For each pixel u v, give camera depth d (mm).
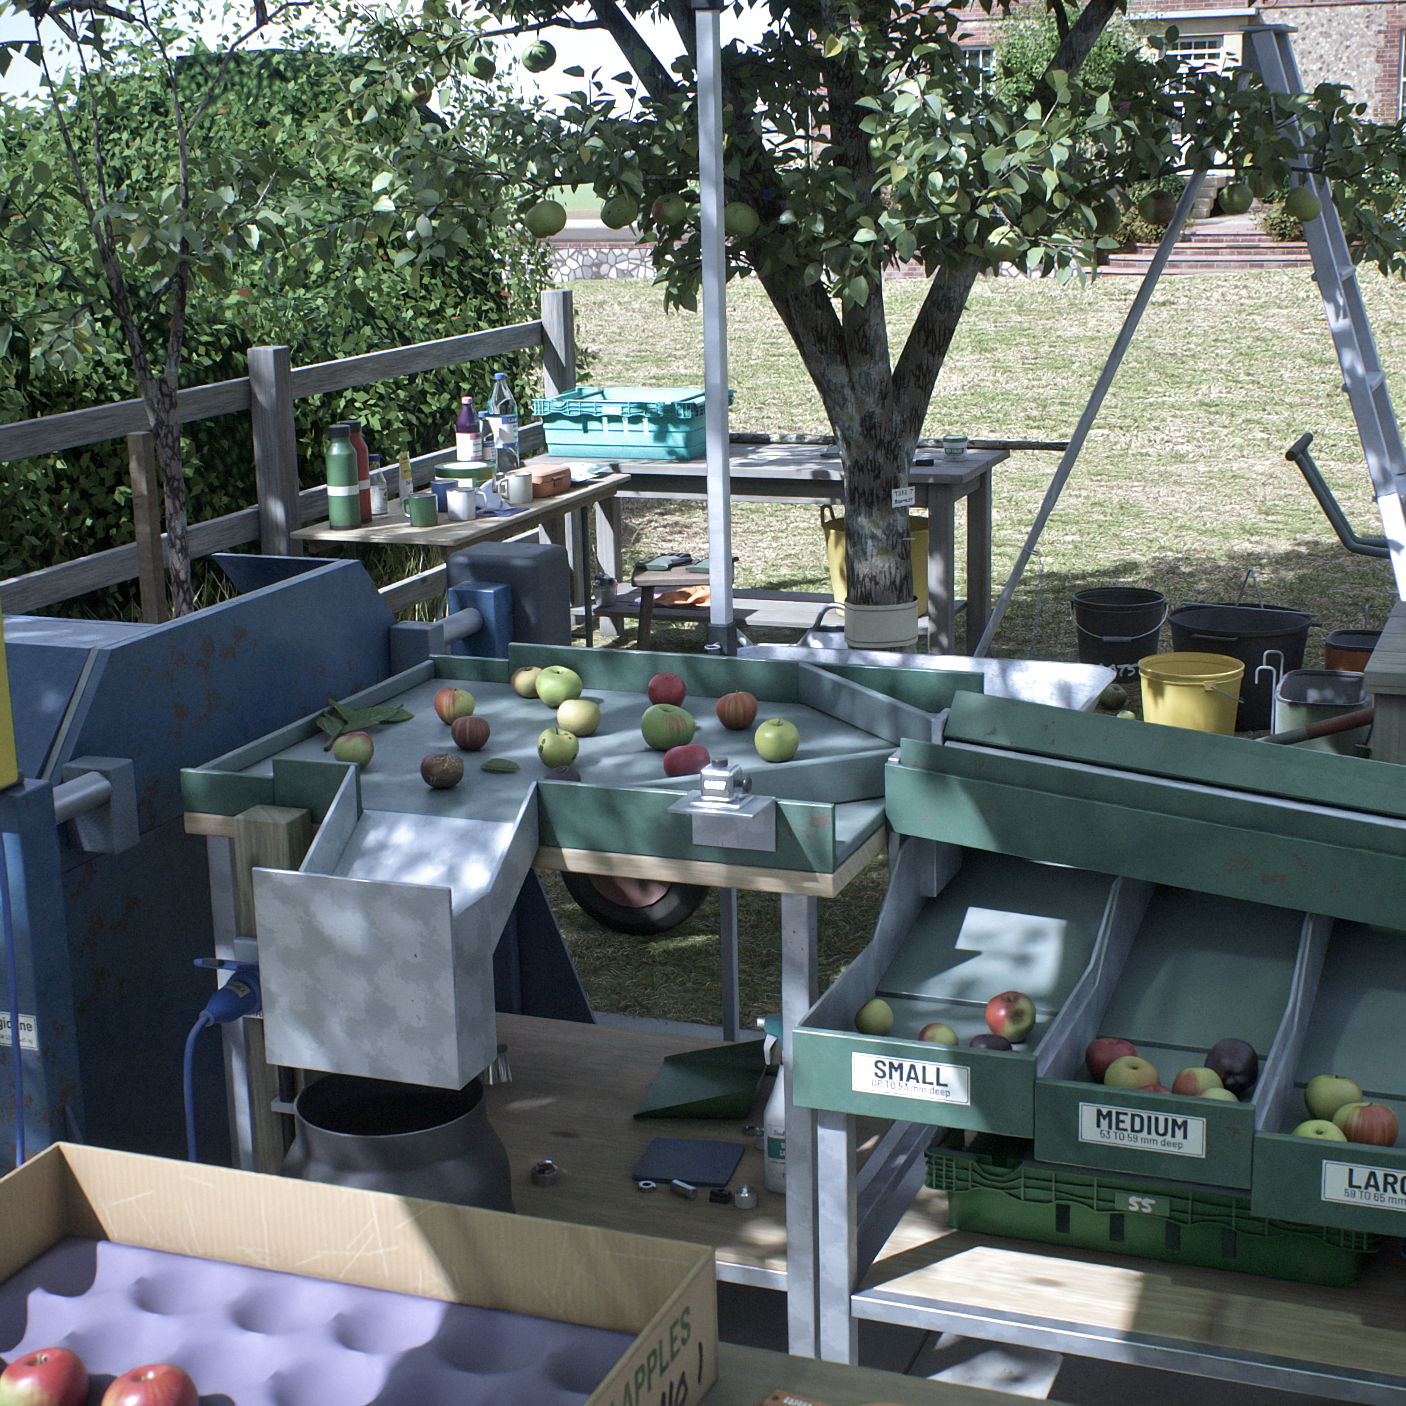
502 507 6835
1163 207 5790
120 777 3355
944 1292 3003
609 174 5397
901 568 6430
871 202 6032
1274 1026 3087
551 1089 3878
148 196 5469
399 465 6949
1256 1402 3341
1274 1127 2850
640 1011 4851
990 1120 2823
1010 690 5183
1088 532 10197
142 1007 3593
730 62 6024
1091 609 7529
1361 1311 2931
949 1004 3172
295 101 11078
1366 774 3323
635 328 21476
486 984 3106
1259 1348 2849
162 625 3618
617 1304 1780
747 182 5872
